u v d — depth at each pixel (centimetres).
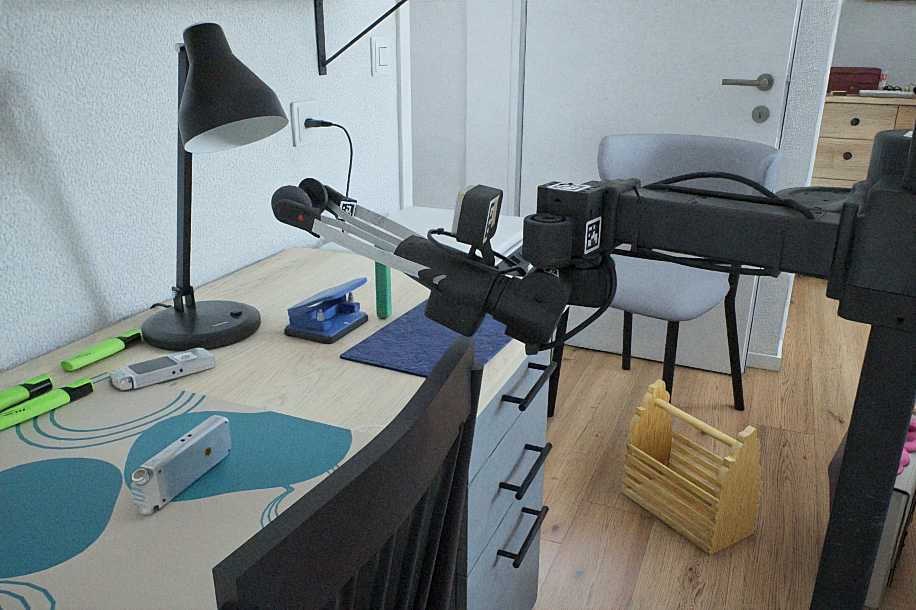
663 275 209.9
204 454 74.0
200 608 57.6
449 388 66.1
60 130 102.0
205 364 97.7
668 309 194.0
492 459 113.4
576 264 68.8
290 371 98.0
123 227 114.4
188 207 105.1
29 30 95.8
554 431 229.3
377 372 97.9
